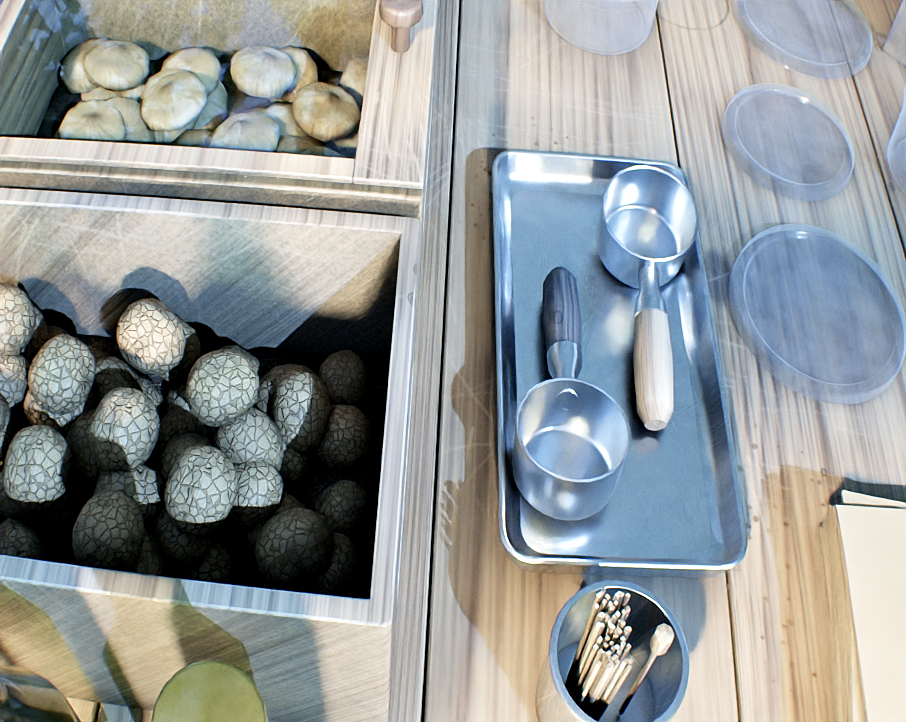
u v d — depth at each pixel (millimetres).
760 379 558
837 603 466
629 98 682
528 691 457
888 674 430
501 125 661
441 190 626
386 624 351
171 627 369
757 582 490
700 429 532
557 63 699
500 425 509
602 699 416
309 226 452
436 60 695
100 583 354
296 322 502
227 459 425
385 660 374
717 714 453
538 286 582
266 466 443
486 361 557
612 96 682
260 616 353
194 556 427
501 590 484
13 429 450
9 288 461
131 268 481
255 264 473
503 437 506
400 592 482
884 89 706
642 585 488
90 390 459
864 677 430
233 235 460
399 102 484
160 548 426
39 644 397
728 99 688
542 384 504
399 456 388
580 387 508
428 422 534
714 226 620
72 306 506
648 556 492
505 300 571
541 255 595
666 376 524
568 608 420
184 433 469
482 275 590
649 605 427
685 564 470
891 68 721
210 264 475
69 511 445
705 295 561
